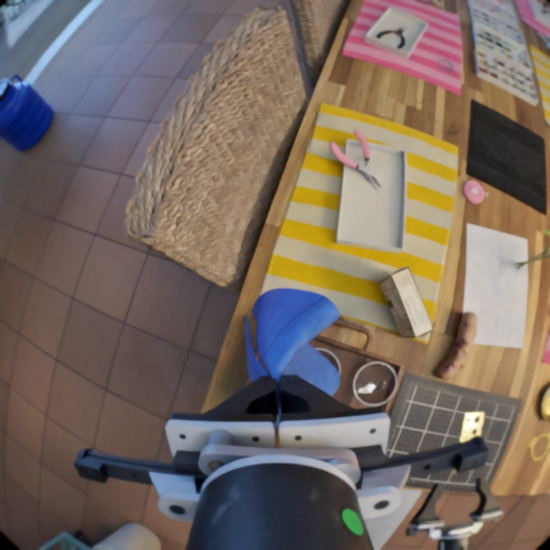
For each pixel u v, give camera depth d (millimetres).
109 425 1281
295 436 117
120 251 1439
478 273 583
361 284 594
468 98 667
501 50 693
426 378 551
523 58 696
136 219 389
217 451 100
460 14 746
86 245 1459
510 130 640
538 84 676
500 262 584
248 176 600
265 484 79
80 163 1565
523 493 470
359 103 673
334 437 117
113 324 1373
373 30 716
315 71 778
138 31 1781
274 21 448
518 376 534
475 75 684
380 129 655
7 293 1445
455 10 751
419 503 1126
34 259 1470
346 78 691
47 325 1392
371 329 578
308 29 637
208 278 561
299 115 702
